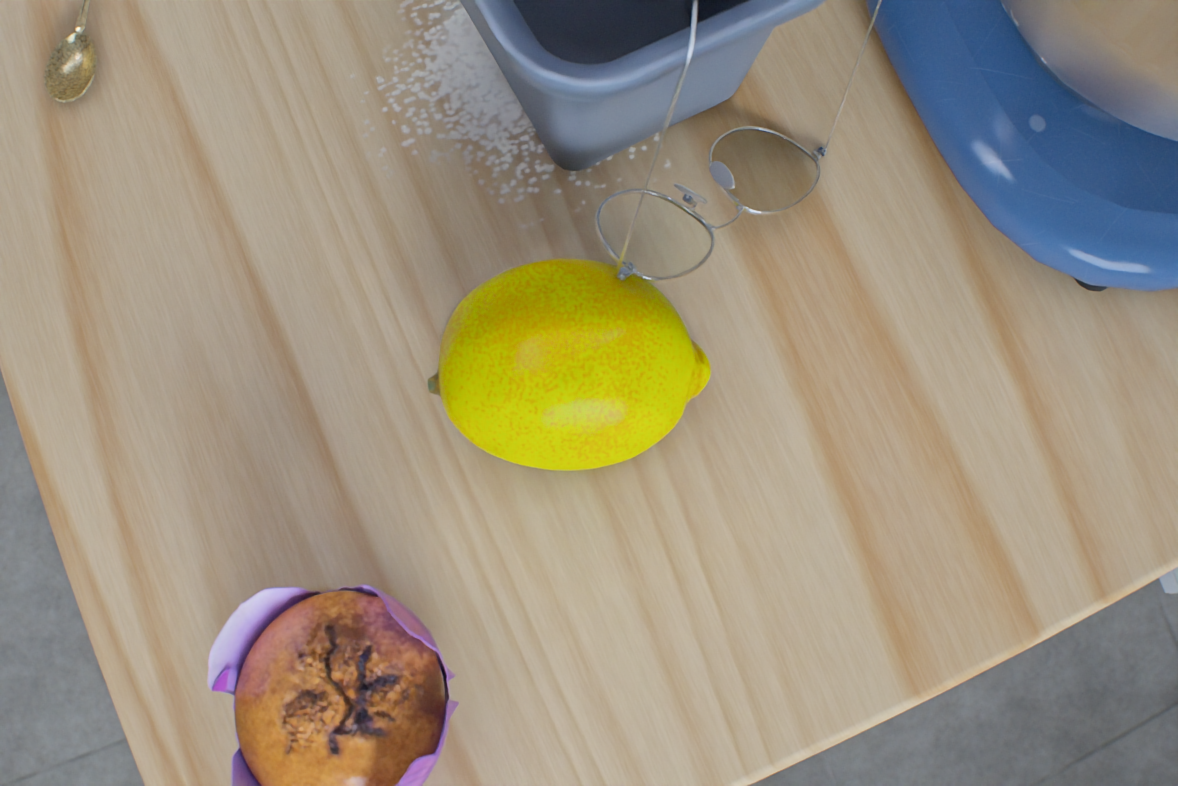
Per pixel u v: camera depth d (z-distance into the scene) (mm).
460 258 529
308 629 436
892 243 529
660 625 496
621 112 479
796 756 484
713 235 495
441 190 536
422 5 554
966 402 514
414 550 503
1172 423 510
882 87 544
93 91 548
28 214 536
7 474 1422
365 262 529
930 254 528
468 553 503
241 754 441
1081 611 494
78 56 550
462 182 536
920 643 492
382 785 426
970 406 513
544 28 548
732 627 495
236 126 543
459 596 499
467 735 487
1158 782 1327
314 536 505
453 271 528
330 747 424
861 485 507
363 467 511
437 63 548
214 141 542
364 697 428
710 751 485
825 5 553
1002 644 492
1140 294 523
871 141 539
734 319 522
